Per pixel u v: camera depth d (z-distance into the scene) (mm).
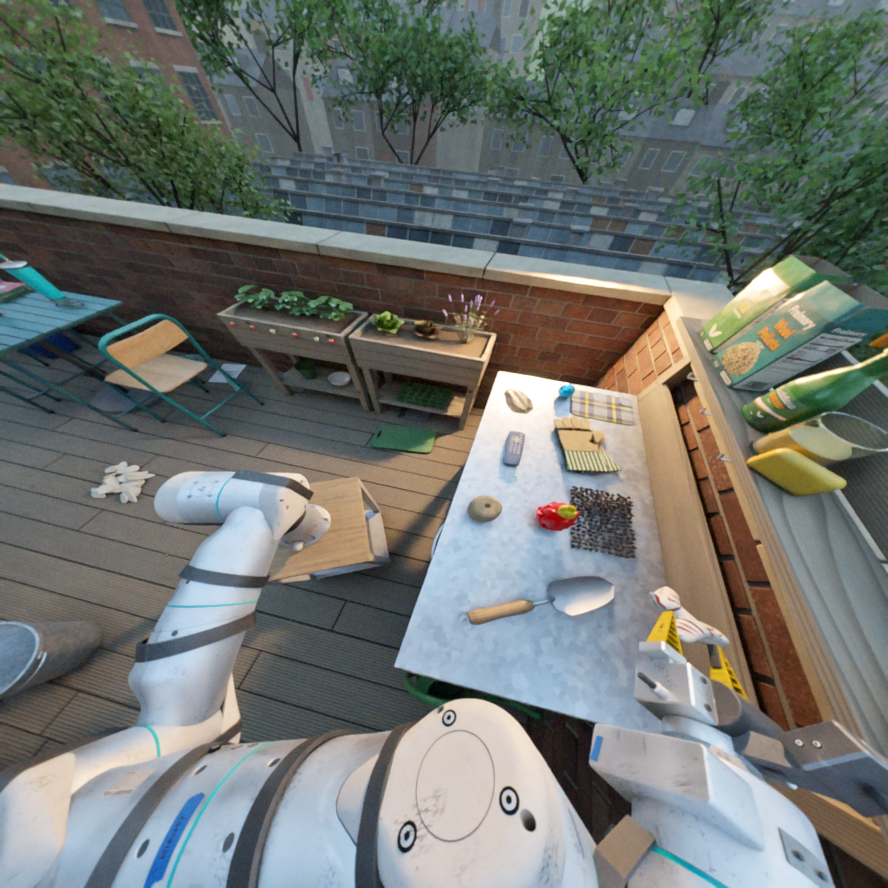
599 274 1151
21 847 194
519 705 916
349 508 849
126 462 1606
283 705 1016
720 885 152
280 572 726
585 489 703
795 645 395
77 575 1236
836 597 296
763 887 149
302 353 1499
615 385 1320
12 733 935
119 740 271
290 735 970
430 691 1050
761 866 156
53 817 206
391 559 1332
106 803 212
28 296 1435
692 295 1070
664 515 667
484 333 1404
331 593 1251
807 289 457
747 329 534
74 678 1028
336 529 806
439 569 582
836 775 174
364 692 1051
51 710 974
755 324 522
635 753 209
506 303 1259
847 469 386
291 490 473
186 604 351
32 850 192
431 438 1822
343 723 996
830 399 374
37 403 1845
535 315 1281
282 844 161
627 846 168
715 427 659
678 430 742
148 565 1278
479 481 723
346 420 1912
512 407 904
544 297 1195
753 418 453
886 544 329
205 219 1297
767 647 444
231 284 1509
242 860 158
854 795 172
